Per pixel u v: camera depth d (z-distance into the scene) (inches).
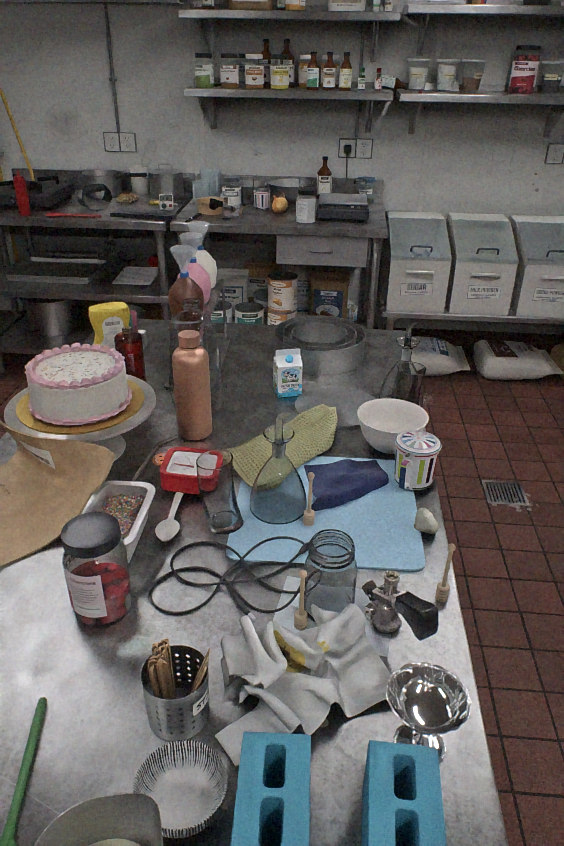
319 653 34.23
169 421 59.69
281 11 119.46
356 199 127.97
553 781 67.74
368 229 120.51
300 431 57.56
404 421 57.01
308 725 33.27
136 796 24.90
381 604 38.41
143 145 143.60
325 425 57.85
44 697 34.29
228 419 60.14
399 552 44.65
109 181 138.19
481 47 129.18
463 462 118.54
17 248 157.81
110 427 49.84
